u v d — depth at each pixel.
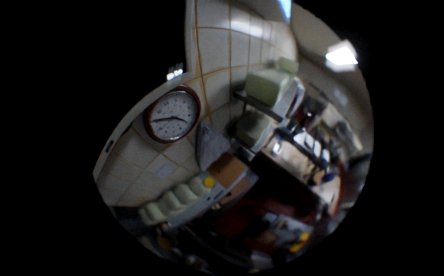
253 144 0.580
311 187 0.671
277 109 0.363
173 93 0.191
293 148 1.116
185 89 0.213
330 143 1.382
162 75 0.106
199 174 0.744
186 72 0.146
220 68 0.298
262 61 0.460
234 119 0.669
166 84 0.127
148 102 0.115
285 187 1.362
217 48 0.216
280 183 1.423
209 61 0.241
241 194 1.048
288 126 0.767
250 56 0.356
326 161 0.468
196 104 0.282
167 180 0.420
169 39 0.055
